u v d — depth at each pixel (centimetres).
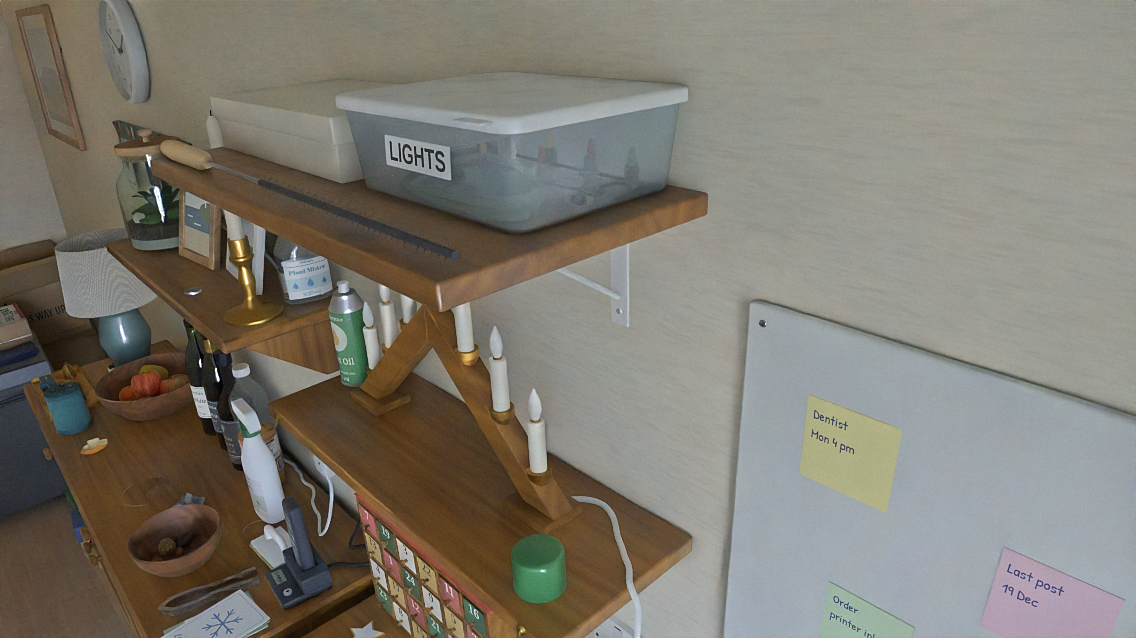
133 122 187.5
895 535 55.5
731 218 59.2
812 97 50.8
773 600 67.4
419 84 65.0
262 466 140.1
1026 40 40.1
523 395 89.8
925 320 49.8
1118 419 41.5
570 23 65.2
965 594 52.5
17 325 275.5
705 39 55.6
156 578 131.6
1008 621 50.4
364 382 101.0
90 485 158.4
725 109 56.3
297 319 110.0
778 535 64.4
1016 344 45.8
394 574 114.4
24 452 264.5
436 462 88.1
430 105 52.1
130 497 154.1
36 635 218.7
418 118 52.5
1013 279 44.7
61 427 176.3
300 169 73.3
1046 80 40.0
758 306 58.5
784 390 59.1
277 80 113.9
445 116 50.0
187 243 136.8
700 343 65.9
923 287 49.2
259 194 65.2
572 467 86.2
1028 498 46.9
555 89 57.7
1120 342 41.3
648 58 60.2
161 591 128.6
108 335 200.5
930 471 51.7
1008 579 49.5
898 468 53.5
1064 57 39.0
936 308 49.0
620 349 74.1
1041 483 46.0
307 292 113.6
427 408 99.7
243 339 104.8
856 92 48.4
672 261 65.3
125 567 134.4
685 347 67.4
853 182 50.6
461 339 79.1
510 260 46.8
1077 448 43.7
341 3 92.8
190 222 135.1
